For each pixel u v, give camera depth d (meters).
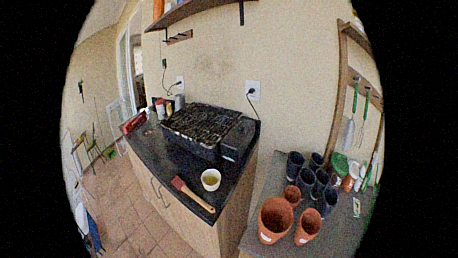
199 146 0.514
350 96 0.329
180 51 0.820
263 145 0.732
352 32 0.141
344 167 0.340
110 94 2.030
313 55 0.409
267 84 0.599
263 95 0.632
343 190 0.361
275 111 0.624
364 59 0.173
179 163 0.557
